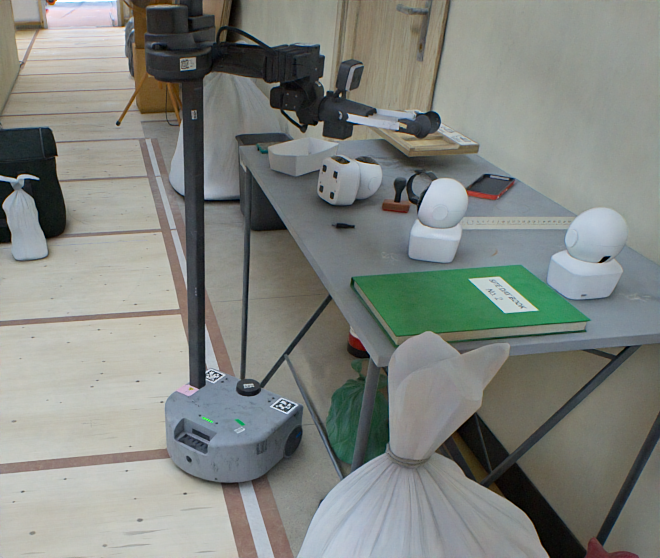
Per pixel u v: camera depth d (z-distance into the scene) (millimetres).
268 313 2685
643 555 1343
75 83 6469
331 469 1921
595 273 1052
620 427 1374
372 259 1222
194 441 1849
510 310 1015
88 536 1720
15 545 1698
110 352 2454
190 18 1375
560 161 1482
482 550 755
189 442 1843
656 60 1192
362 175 1417
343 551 770
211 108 3477
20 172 3100
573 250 1059
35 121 5269
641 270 1171
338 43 2742
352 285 1132
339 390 1940
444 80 1951
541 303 1032
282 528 1733
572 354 1501
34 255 3102
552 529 1623
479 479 1880
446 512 748
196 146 1550
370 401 1062
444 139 1625
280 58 1270
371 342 985
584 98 1388
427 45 2032
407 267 1193
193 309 1808
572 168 1446
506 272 1123
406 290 1074
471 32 1785
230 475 1822
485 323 984
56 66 7227
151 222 3501
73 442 2031
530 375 1664
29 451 1999
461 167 1658
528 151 1592
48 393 2244
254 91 3554
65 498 1834
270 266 3047
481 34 1740
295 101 1330
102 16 10892
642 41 1219
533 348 982
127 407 2175
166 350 2461
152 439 2039
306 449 1994
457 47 1863
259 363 2384
